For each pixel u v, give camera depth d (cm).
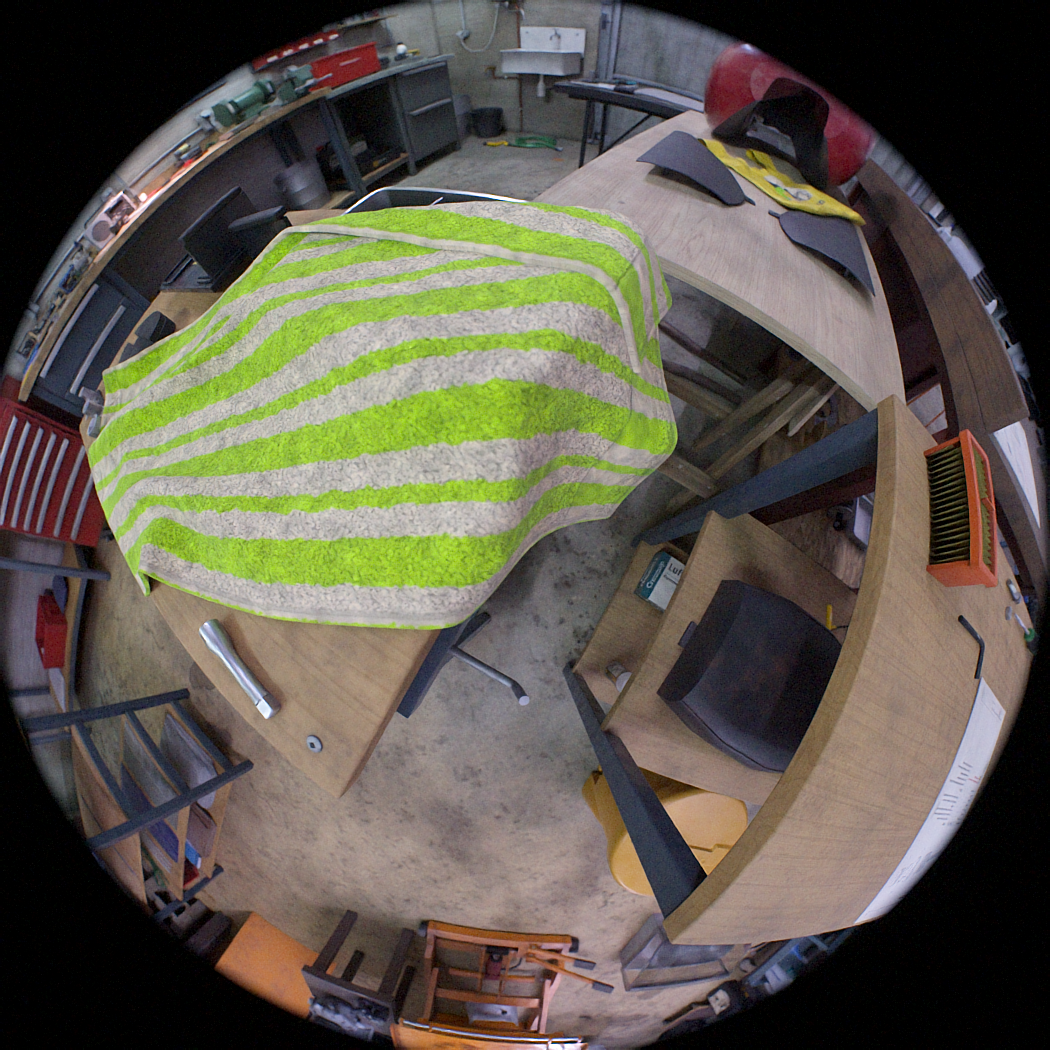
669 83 81.6
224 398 19.4
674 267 29.9
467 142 163.2
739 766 42.4
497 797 86.8
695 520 58.5
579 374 16.3
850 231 28.2
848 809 10.7
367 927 71.9
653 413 23.0
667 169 33.0
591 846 81.4
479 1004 57.0
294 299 15.8
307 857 80.2
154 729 89.9
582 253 14.9
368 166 121.7
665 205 32.0
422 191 18.7
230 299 20.5
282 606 16.4
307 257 17.1
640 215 31.3
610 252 14.9
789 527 79.4
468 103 136.0
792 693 33.8
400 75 74.5
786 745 32.4
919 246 19.4
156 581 17.4
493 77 114.1
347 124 107.9
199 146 48.6
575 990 59.5
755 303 28.0
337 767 15.0
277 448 18.3
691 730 42.0
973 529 9.2
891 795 10.1
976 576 9.3
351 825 84.5
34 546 65.4
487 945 66.7
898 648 12.6
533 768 88.5
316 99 58.3
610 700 80.9
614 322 16.4
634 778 31.3
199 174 49.1
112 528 18.0
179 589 15.8
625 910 73.0
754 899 9.9
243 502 16.8
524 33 68.3
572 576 99.2
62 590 77.1
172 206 66.1
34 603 66.0
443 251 16.8
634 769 34.1
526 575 99.8
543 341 14.1
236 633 16.6
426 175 150.2
